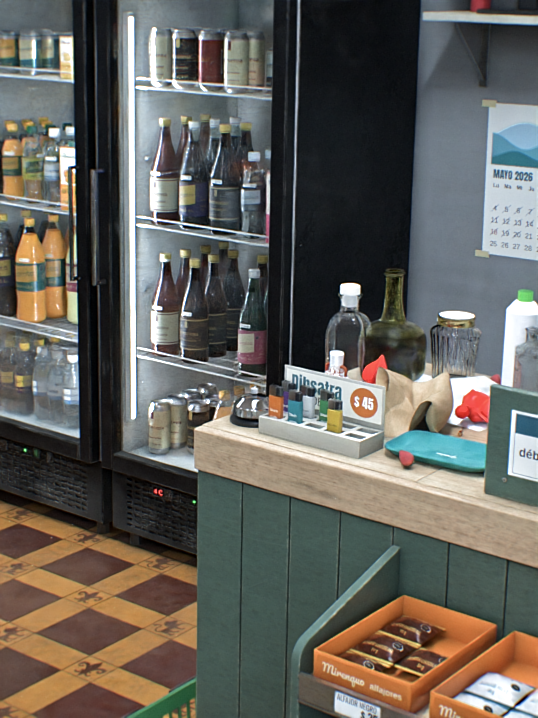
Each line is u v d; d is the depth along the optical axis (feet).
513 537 6.820
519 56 12.639
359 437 7.577
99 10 12.755
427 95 13.285
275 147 11.861
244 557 7.963
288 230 12.037
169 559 13.933
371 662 6.702
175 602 12.995
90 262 13.507
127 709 11.115
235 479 7.845
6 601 12.951
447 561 7.129
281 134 11.796
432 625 7.117
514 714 6.259
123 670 11.727
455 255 13.443
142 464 13.571
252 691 8.132
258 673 8.075
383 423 7.633
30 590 13.187
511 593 6.929
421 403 7.764
